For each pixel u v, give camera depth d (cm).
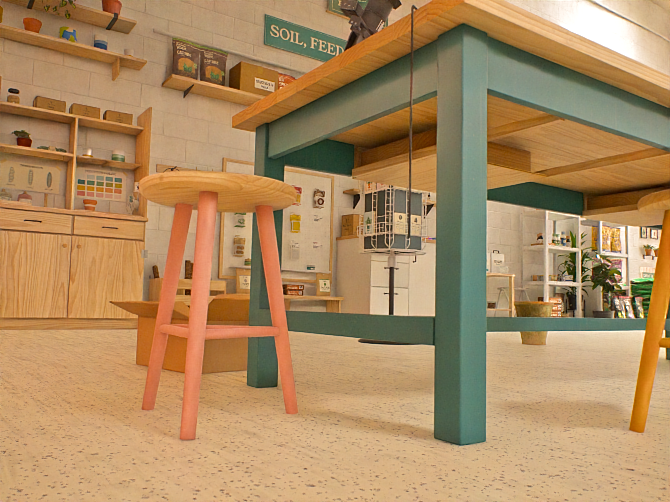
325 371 203.5
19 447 91.0
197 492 71.7
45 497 68.6
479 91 106.0
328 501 69.6
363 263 564.9
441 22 105.1
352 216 589.6
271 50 573.6
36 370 186.8
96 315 438.6
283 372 123.7
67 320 431.1
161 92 510.3
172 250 123.4
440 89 108.2
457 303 101.3
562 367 237.8
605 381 194.2
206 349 189.5
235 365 197.3
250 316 165.1
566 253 819.3
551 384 183.0
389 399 146.2
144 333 207.5
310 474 80.4
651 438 108.5
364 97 129.2
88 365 204.2
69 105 468.0
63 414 117.5
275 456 89.3
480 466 86.5
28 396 137.7
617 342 437.1
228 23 549.4
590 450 98.0
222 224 531.6
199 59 531.5
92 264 439.0
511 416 127.2
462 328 100.4
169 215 508.4
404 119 160.2
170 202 122.5
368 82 128.3
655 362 113.9
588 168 167.3
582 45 116.1
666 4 993.4
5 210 409.0
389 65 122.7
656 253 936.7
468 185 103.1
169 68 515.4
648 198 115.9
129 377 175.5
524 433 110.1
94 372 185.3
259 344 160.4
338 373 198.5
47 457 85.7
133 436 100.1
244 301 189.8
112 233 448.1
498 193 223.0
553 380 193.5
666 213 116.9
